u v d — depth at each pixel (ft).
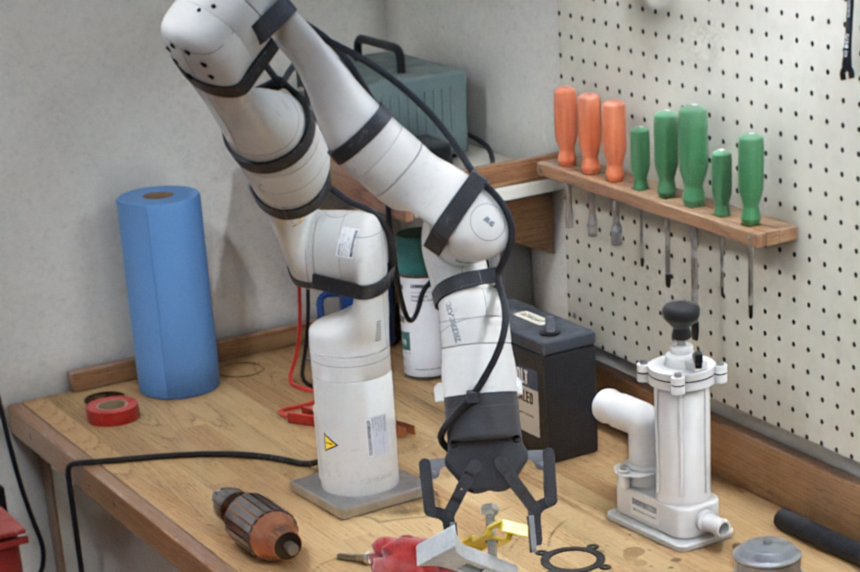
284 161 7.142
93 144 9.343
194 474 8.615
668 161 7.821
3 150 9.147
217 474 8.603
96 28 9.176
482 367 6.959
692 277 7.882
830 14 7.032
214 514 8.211
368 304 7.877
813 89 7.204
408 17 9.676
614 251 8.528
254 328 10.045
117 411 9.178
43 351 9.545
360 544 7.873
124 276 9.623
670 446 7.599
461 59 9.357
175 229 9.177
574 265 8.819
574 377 8.442
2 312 9.387
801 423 7.735
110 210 9.484
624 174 8.167
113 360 9.733
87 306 9.581
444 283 7.007
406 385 9.506
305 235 7.814
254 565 7.741
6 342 9.442
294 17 6.682
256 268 9.946
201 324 9.404
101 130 9.340
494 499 8.216
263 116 6.936
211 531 8.055
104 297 9.608
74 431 9.155
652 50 7.956
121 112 9.359
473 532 7.927
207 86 6.727
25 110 9.138
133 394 9.570
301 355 9.974
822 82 7.154
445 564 6.986
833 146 7.188
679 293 8.204
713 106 7.715
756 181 7.410
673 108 7.933
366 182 6.897
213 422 9.177
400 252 9.348
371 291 7.854
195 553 7.873
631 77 8.119
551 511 8.078
